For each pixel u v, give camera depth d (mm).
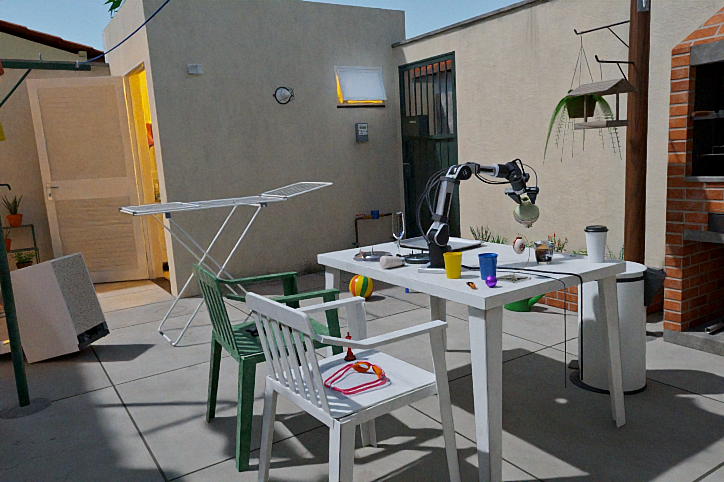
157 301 5094
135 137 5869
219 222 5277
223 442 2492
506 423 2507
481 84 5107
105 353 3774
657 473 2090
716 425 2406
